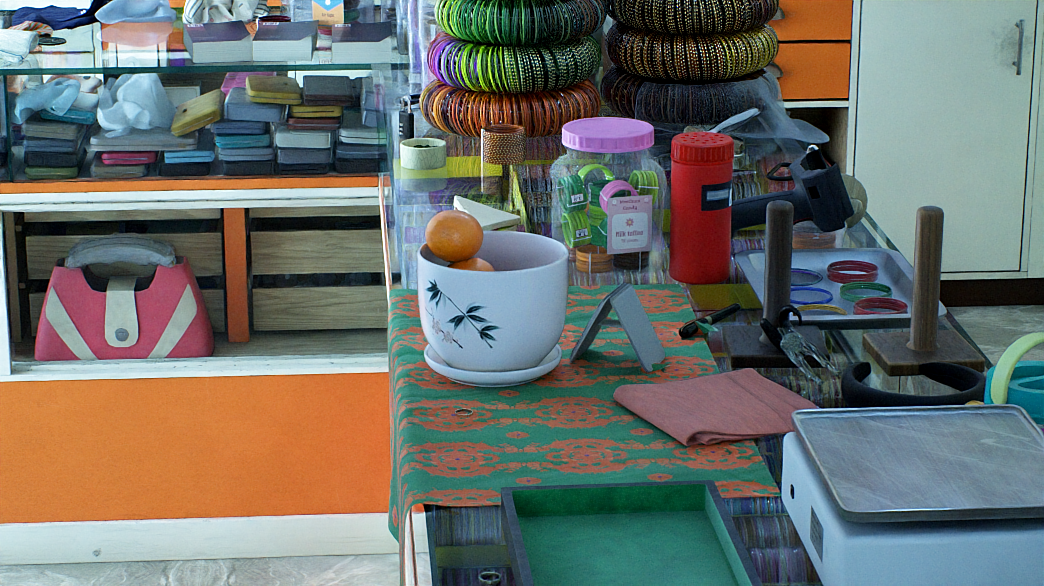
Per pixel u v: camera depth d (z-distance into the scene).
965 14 5.796
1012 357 2.252
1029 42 5.829
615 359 2.666
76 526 4.488
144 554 4.515
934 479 2.053
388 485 4.524
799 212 3.037
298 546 4.534
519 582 2.041
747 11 3.701
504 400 2.536
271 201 4.341
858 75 5.825
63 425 4.440
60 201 4.316
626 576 2.086
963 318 5.962
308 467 4.501
